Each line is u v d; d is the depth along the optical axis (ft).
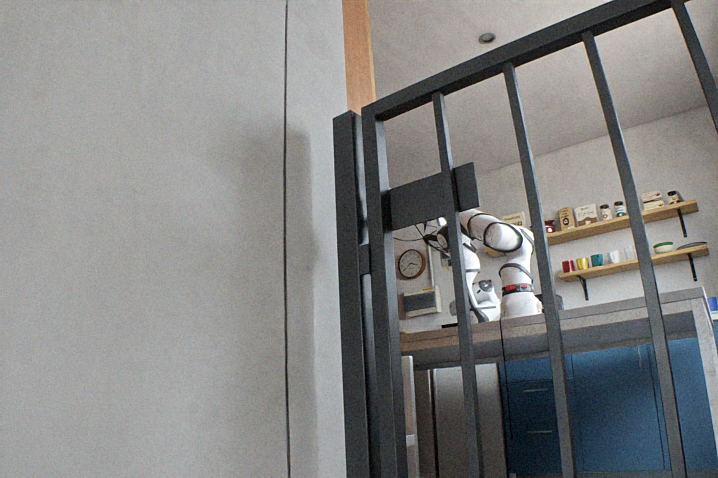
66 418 1.319
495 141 11.938
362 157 2.380
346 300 2.173
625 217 10.384
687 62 8.850
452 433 10.850
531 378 9.978
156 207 1.716
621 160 1.601
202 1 2.093
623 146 1.604
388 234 2.182
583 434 9.091
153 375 1.567
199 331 1.745
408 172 13.465
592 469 8.835
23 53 1.425
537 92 9.948
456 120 10.978
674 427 1.344
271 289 2.061
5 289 1.268
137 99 1.739
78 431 1.336
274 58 2.399
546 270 1.696
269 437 1.875
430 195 2.132
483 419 10.481
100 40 1.657
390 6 7.583
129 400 1.483
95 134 1.582
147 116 1.760
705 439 7.769
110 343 1.479
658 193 10.229
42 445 1.249
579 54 8.737
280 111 2.349
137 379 1.521
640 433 8.458
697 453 7.797
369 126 2.324
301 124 2.452
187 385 1.657
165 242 1.716
